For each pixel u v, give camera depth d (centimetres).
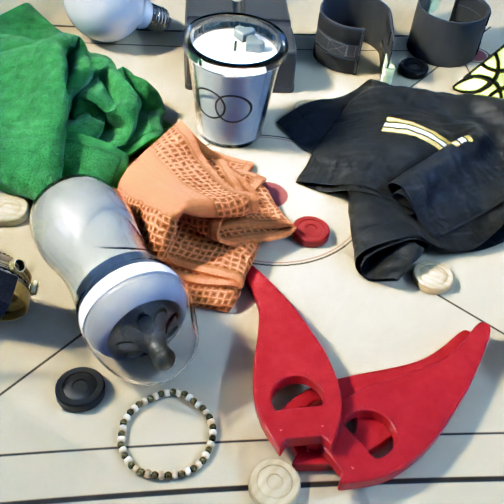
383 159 66.9
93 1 74.8
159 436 48.3
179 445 48.0
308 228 61.9
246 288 57.7
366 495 46.7
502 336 56.5
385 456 46.6
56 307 55.0
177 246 57.9
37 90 63.8
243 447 48.2
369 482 45.6
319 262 60.3
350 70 79.9
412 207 63.3
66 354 52.2
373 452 48.5
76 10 75.8
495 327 57.1
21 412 48.8
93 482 45.9
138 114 66.8
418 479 47.8
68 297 55.7
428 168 64.8
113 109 65.9
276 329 52.8
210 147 69.7
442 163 65.5
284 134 72.0
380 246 59.2
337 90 78.0
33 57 65.6
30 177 60.3
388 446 49.2
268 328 52.9
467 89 78.6
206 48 65.8
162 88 75.6
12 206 60.9
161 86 75.9
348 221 64.1
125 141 66.2
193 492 45.9
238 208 57.2
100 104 65.8
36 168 60.6
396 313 57.2
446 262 61.5
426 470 48.2
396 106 72.4
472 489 47.7
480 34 81.5
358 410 48.8
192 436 48.5
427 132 69.1
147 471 45.9
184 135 62.7
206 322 55.1
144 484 46.0
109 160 63.8
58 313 54.6
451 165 65.9
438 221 63.6
